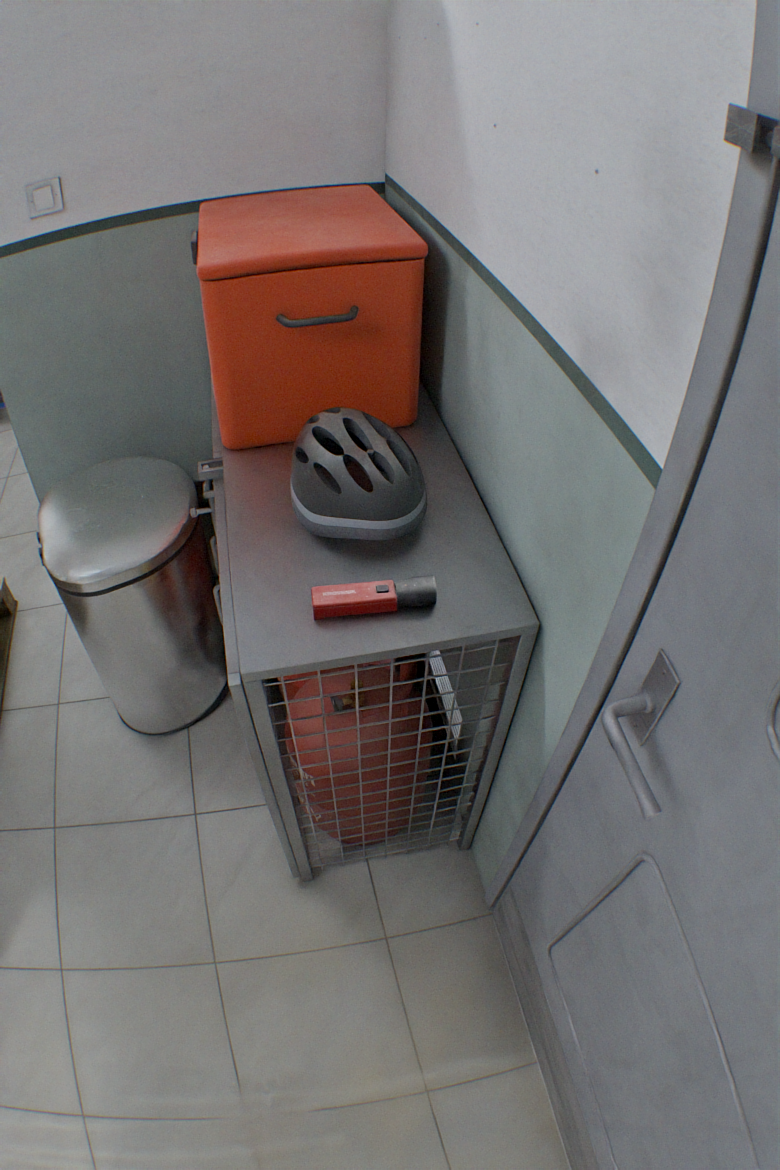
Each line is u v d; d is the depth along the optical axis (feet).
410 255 3.201
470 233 3.016
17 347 4.613
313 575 3.204
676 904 2.026
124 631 4.687
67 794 5.255
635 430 1.988
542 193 2.189
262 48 3.398
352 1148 3.388
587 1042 2.901
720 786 1.755
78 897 4.621
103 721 5.791
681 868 1.993
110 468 5.002
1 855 4.771
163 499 4.732
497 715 3.608
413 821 5.275
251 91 3.647
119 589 4.408
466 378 3.532
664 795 2.096
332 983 4.327
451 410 3.910
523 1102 3.637
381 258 3.183
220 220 3.535
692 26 1.065
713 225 1.350
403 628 3.001
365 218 3.479
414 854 5.077
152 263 4.476
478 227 2.896
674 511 1.834
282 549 3.317
